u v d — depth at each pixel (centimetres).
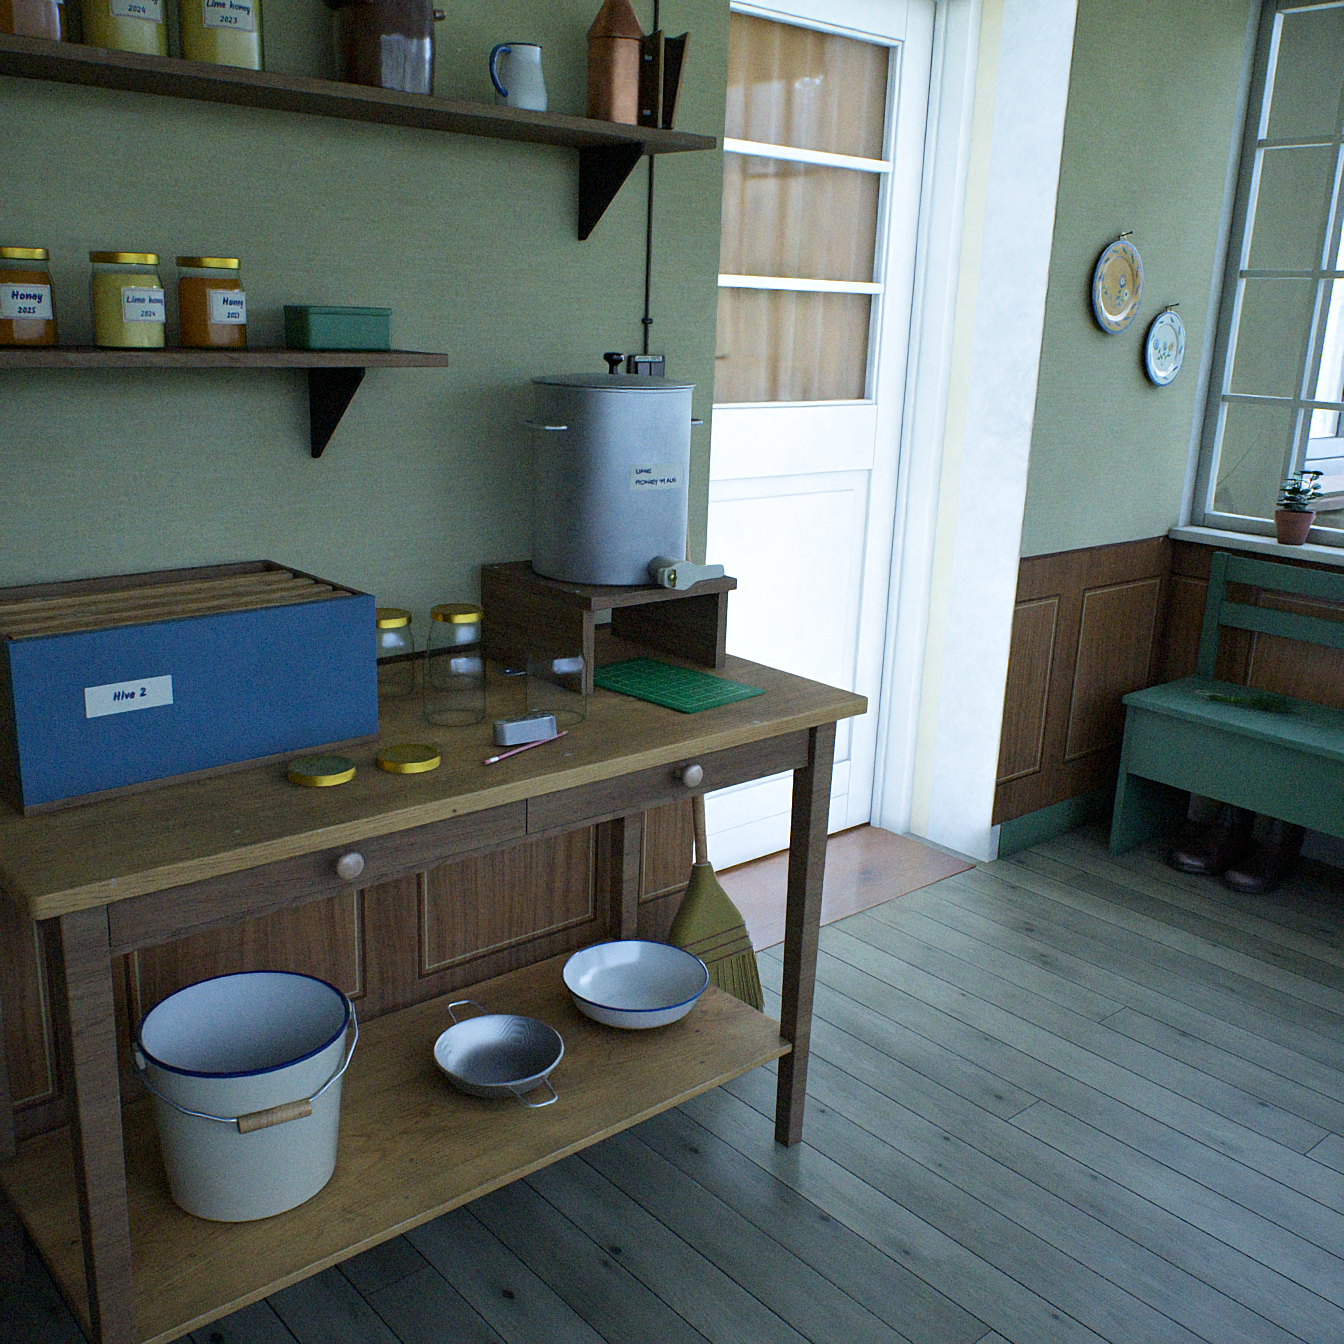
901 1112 240.5
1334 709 340.5
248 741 167.3
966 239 328.6
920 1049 261.3
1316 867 356.6
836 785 360.7
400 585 217.6
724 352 308.0
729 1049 221.3
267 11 183.8
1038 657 345.7
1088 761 374.1
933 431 339.0
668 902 275.6
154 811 153.5
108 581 179.3
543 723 180.6
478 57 205.9
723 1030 227.0
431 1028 224.3
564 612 205.1
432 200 206.2
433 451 216.1
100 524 184.5
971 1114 240.6
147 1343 155.8
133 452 185.3
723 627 221.6
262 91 170.5
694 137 211.4
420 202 204.9
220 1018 191.8
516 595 214.4
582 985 235.3
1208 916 324.7
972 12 313.7
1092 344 330.2
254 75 165.2
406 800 159.7
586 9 216.3
